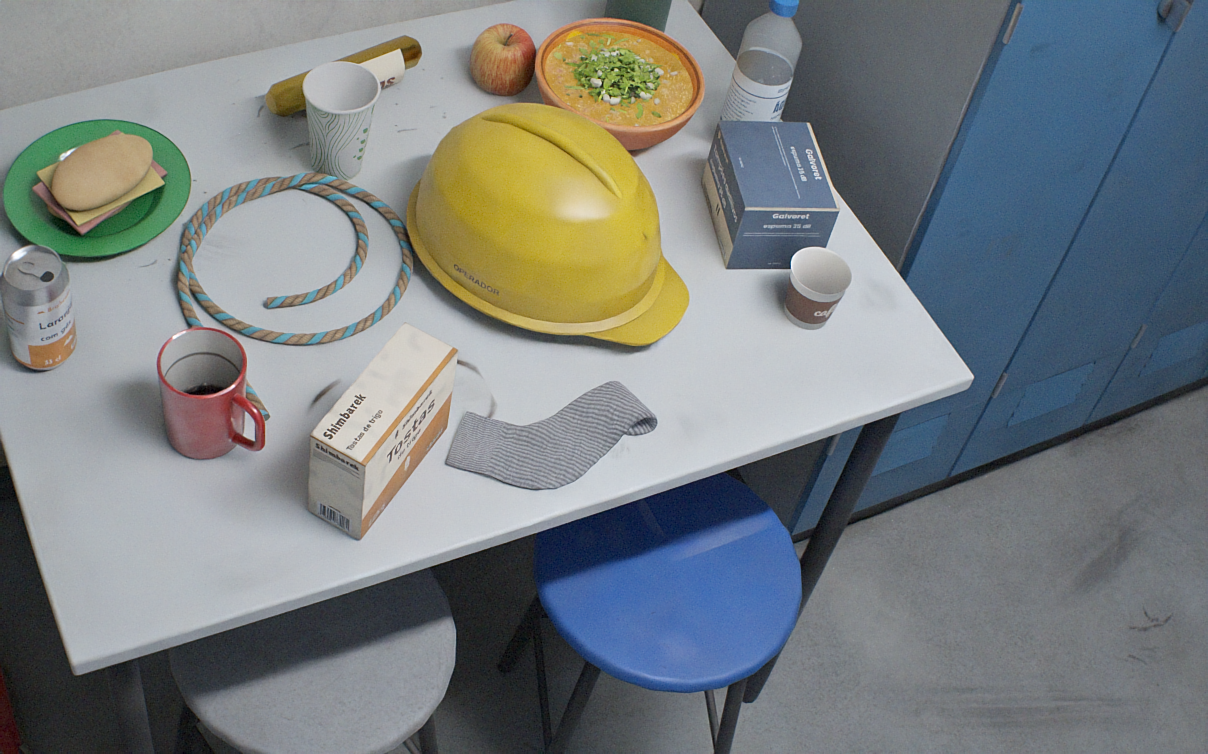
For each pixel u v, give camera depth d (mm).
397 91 1755
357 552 1373
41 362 1421
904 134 1750
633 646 1679
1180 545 2466
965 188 1734
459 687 2125
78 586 1305
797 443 1540
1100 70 1675
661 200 1706
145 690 2045
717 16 2047
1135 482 2537
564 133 1512
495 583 2238
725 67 1870
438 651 1640
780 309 1631
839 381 1581
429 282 1582
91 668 1275
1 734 1895
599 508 1456
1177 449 2599
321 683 1596
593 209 1482
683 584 1740
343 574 1356
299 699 1580
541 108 1549
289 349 1502
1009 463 2521
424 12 1877
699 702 2165
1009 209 1816
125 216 1572
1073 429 2447
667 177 1731
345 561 1365
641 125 1690
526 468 1450
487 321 1561
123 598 1306
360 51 1723
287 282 1555
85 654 1266
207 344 1394
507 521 1417
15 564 2130
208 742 2013
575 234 1479
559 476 1450
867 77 1784
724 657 1686
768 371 1575
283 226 1601
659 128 1677
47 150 1599
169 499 1376
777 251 1643
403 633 1648
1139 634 2341
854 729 2171
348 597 1666
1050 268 1981
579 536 1758
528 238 1480
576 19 1885
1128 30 1638
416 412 1355
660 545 1769
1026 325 2075
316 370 1491
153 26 1702
